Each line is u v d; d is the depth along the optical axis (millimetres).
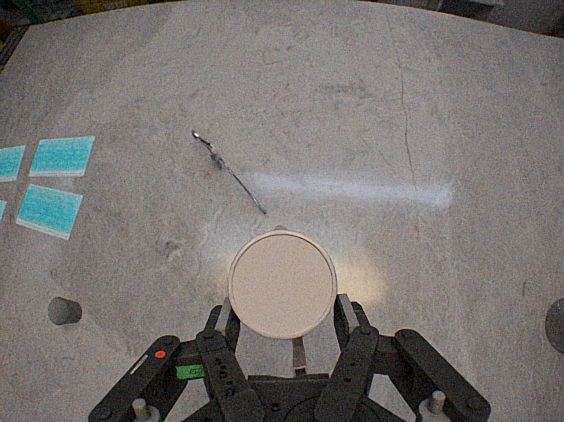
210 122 636
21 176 623
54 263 549
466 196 559
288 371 475
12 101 711
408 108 629
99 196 593
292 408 95
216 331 141
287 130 621
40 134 659
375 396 453
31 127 670
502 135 601
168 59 707
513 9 1549
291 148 607
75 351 491
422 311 495
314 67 674
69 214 582
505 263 511
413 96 639
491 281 503
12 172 628
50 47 775
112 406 90
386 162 589
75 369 479
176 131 633
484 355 460
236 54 698
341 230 549
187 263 541
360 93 645
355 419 89
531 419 414
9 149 652
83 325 507
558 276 493
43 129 664
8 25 1751
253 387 106
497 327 474
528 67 670
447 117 619
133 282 533
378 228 547
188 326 505
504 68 667
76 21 807
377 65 671
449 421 87
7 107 705
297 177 586
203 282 529
